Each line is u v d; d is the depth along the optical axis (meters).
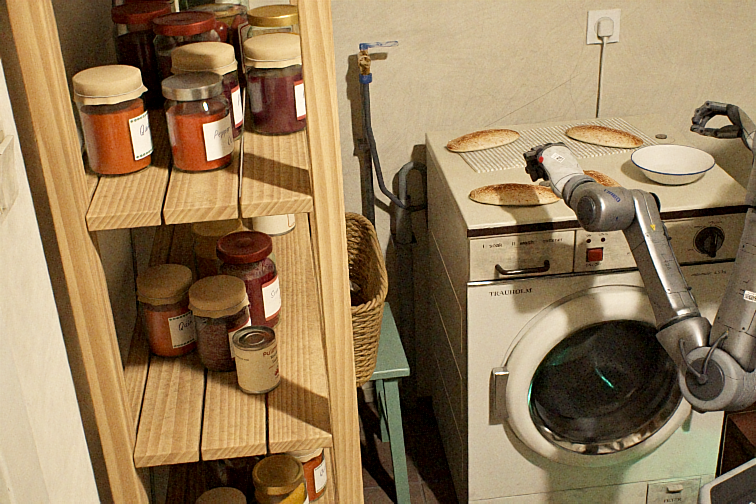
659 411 2.157
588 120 2.426
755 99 2.563
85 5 1.361
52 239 1.065
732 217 1.978
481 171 2.150
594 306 1.995
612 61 2.471
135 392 1.252
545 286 2.008
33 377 0.946
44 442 0.963
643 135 2.304
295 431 1.164
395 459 2.367
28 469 0.856
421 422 2.744
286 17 1.238
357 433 1.156
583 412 2.403
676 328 1.569
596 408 2.404
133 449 1.148
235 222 1.424
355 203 2.566
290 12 1.257
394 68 2.415
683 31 2.457
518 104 2.494
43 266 1.018
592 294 2.014
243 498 1.373
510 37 2.413
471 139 2.259
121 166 1.080
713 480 2.099
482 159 2.211
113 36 1.564
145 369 1.300
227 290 1.256
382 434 2.656
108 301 1.080
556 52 2.444
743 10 2.450
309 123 0.978
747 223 1.500
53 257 1.062
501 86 2.467
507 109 2.497
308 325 1.384
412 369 2.743
